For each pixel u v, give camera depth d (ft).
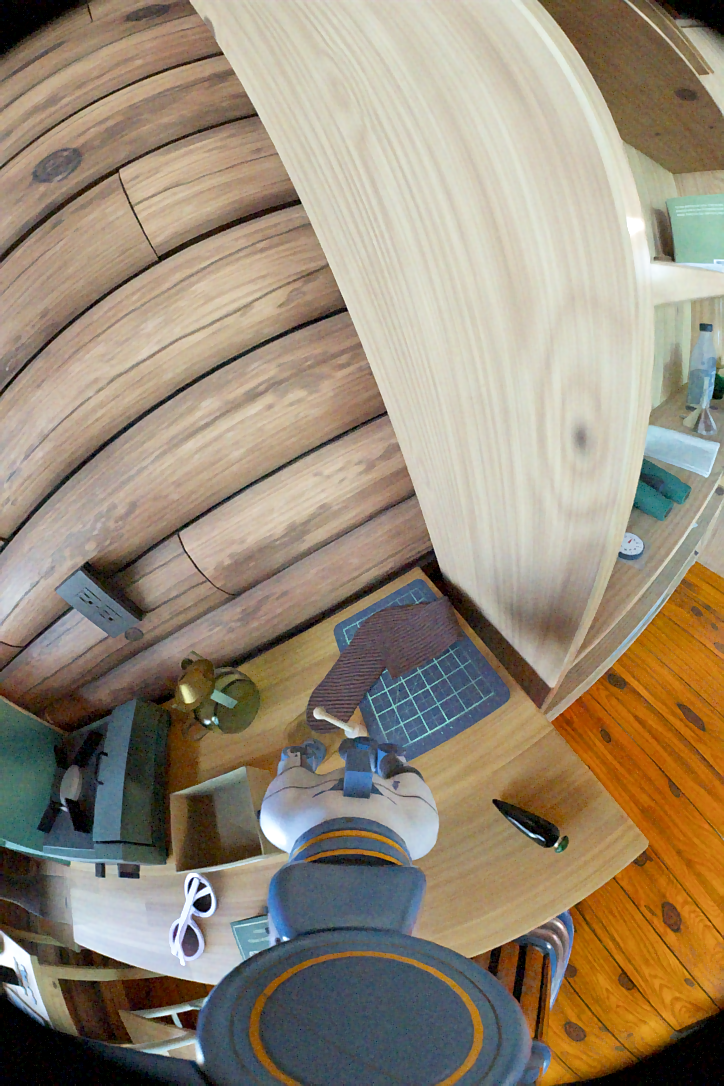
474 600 1.266
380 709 1.020
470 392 0.531
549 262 0.226
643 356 0.213
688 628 2.282
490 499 0.692
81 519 0.831
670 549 0.950
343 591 1.554
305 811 0.332
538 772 0.645
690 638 2.190
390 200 0.340
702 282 0.219
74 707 1.215
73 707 1.213
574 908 0.836
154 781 0.859
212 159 0.431
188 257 0.626
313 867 0.188
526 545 0.637
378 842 0.251
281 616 1.472
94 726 1.063
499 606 1.002
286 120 0.298
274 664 1.387
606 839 0.387
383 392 0.951
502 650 1.231
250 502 1.166
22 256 0.301
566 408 0.344
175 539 1.115
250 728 1.115
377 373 0.900
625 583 0.963
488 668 0.994
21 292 0.368
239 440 0.964
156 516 0.980
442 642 1.125
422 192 0.282
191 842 0.643
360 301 0.692
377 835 0.268
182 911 0.371
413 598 1.412
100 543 0.903
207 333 0.773
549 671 0.826
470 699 0.928
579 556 0.471
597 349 0.249
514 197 0.194
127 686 1.305
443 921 0.358
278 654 1.433
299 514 1.234
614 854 0.339
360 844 0.241
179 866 0.506
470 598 1.311
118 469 0.845
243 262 0.679
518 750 0.727
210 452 0.942
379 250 0.471
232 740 1.081
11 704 0.856
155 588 1.107
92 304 0.590
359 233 0.479
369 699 1.070
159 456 0.879
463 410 0.591
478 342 0.425
